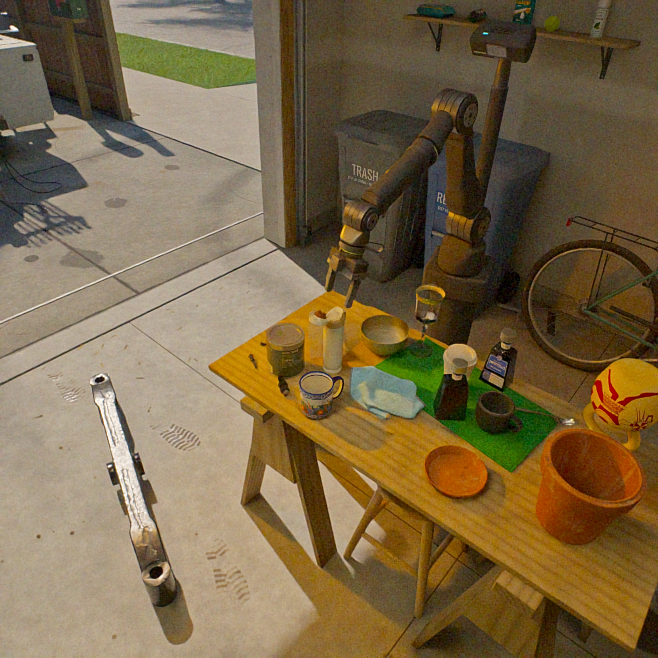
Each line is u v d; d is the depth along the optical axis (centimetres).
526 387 149.6
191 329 288.6
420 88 308.5
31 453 217.2
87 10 565.8
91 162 492.4
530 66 263.2
